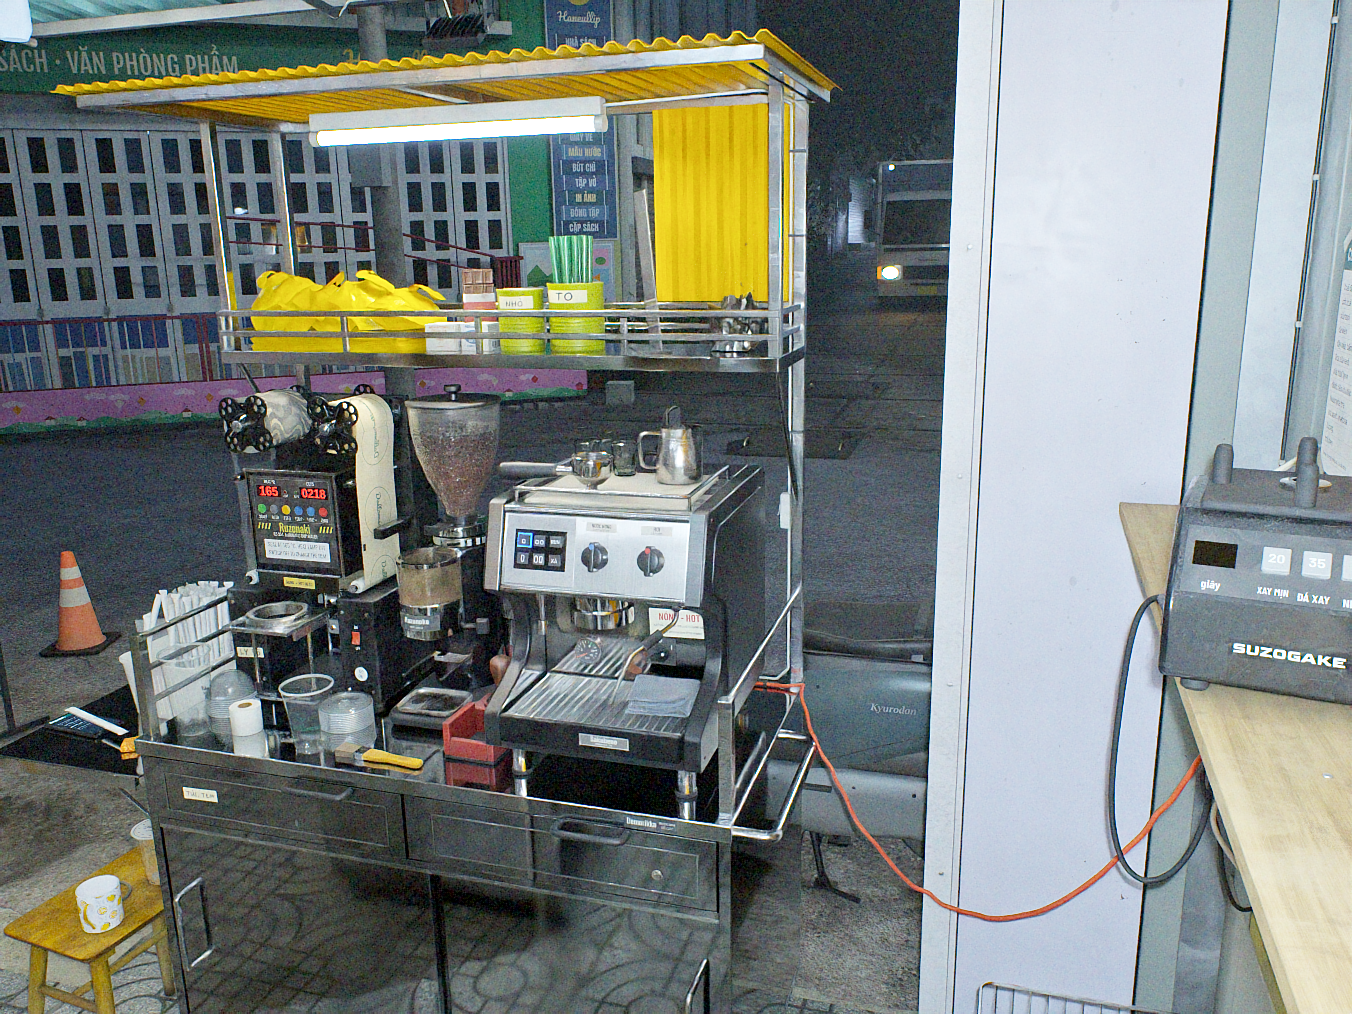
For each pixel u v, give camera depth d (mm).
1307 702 943
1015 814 1848
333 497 2057
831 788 2904
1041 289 1638
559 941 1874
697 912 1745
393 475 2175
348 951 2002
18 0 3010
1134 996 1877
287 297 2180
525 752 1849
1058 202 1603
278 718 2101
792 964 2310
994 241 1642
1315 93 1500
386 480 2152
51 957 2808
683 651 1883
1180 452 1633
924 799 2865
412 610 1990
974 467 1728
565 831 1745
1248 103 1504
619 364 1930
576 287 1976
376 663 2100
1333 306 1415
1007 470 1716
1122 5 1519
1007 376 1683
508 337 1983
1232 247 1552
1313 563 912
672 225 2091
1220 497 974
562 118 1865
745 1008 1873
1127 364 1627
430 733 2024
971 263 1657
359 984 2013
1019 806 1842
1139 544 1430
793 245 2035
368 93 1936
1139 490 1664
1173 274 1579
